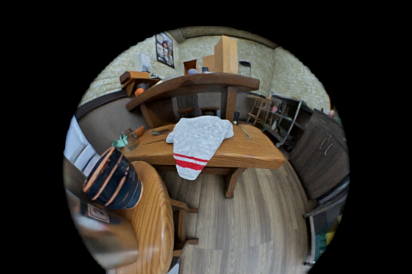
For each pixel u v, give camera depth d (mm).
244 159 190
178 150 177
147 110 413
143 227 66
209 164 225
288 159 748
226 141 225
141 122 556
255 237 306
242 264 197
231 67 173
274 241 243
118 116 266
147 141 281
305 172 397
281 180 551
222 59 130
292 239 183
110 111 170
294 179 529
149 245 51
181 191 560
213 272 182
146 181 118
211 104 1551
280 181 546
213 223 406
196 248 301
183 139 177
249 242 293
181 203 286
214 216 436
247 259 215
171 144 231
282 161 168
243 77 189
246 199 491
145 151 224
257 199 478
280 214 359
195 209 428
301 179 475
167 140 223
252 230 342
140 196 94
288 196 432
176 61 471
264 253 209
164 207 92
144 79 221
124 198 57
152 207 88
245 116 1666
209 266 215
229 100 361
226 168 447
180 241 246
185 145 175
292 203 379
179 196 533
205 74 208
